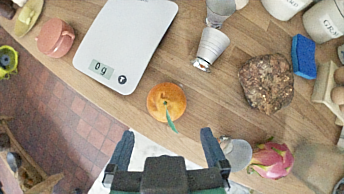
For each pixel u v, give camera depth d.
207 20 0.282
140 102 0.291
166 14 0.278
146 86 0.292
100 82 0.299
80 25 0.310
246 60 0.281
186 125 0.284
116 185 0.087
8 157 0.971
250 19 0.284
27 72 1.329
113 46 0.282
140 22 0.281
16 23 0.322
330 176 0.245
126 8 0.285
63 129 1.254
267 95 0.239
